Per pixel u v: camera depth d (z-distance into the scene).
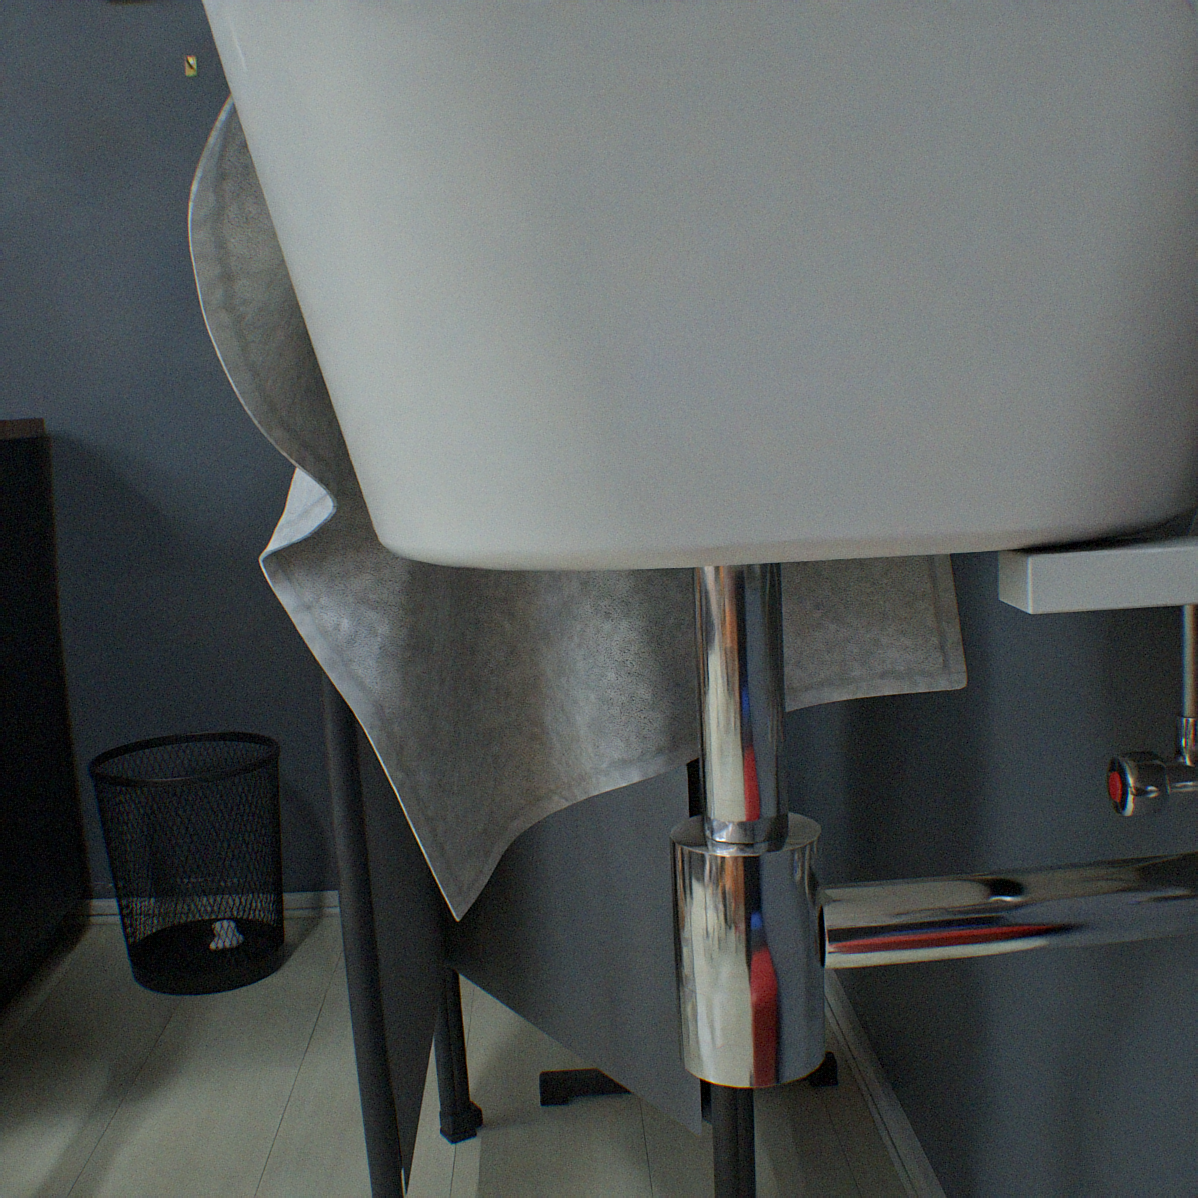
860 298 0.297
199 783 1.740
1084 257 0.296
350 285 0.311
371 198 0.295
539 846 1.177
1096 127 0.286
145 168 1.924
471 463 0.316
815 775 1.778
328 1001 1.769
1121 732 0.774
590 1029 1.140
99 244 1.936
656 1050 1.054
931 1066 1.238
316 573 0.677
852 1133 1.383
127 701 2.031
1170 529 0.695
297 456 0.586
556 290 0.294
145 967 1.804
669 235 0.290
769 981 0.499
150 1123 1.451
